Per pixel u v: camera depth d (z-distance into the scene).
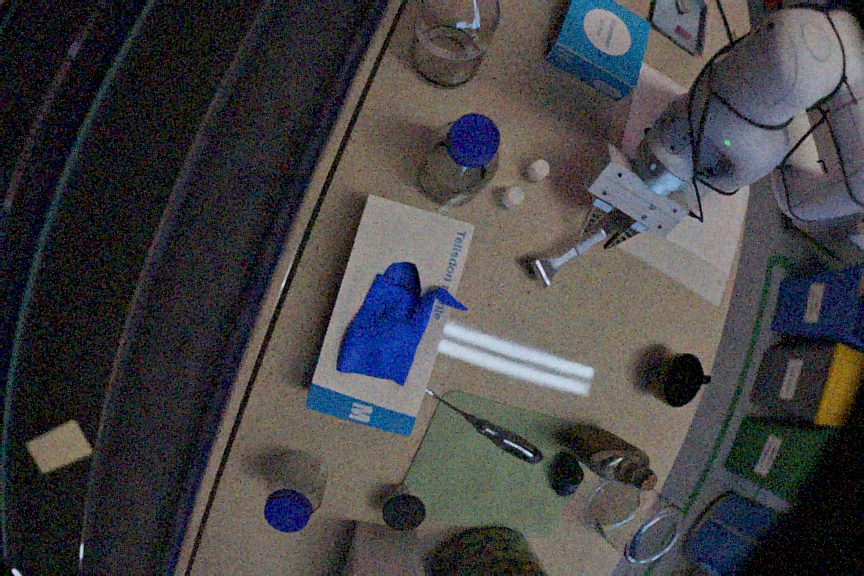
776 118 0.274
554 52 0.636
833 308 1.058
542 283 0.580
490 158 0.471
